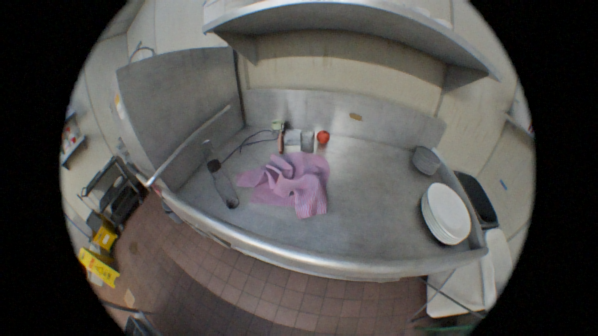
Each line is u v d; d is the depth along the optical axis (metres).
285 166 0.542
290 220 0.403
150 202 1.312
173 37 0.517
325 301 0.736
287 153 0.632
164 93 0.315
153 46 0.541
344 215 0.411
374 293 0.724
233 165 0.598
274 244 0.278
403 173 0.547
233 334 0.466
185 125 0.463
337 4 0.202
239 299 0.719
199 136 0.558
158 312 0.352
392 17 0.186
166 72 0.285
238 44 0.471
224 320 0.548
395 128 0.656
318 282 0.862
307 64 0.621
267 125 0.887
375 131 0.711
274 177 0.496
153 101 0.281
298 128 0.845
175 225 1.139
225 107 0.655
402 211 0.399
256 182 0.510
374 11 0.190
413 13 0.129
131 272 0.498
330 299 0.745
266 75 0.711
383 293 0.704
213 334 0.417
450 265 0.167
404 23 0.190
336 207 0.435
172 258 0.848
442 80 0.395
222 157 0.647
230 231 0.296
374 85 0.592
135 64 0.149
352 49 0.504
